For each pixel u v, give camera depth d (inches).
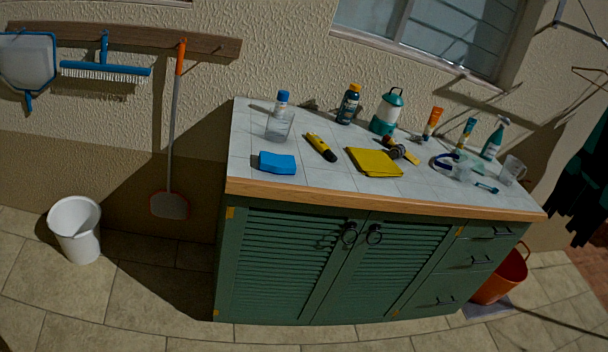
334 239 41.44
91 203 53.48
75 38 38.18
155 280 55.31
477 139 63.49
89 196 55.69
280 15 44.23
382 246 44.12
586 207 62.30
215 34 43.88
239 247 39.45
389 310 55.65
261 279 44.00
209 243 67.68
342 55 49.37
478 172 51.59
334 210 38.35
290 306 49.28
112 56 42.28
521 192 51.32
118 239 59.79
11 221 50.06
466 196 43.34
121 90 45.75
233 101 50.82
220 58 46.41
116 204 57.95
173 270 58.80
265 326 54.83
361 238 42.05
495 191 46.65
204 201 61.07
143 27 40.30
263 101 50.84
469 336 62.51
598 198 59.39
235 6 42.27
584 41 52.73
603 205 55.64
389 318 57.75
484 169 54.47
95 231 50.09
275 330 54.68
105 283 50.18
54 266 47.66
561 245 103.53
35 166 49.21
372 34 52.94
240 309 48.09
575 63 55.90
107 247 57.00
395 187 39.76
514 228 48.78
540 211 47.20
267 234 39.03
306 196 34.37
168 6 40.21
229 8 42.28
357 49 49.13
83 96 44.58
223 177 58.69
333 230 40.76
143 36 41.07
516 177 71.84
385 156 45.14
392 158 46.01
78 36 38.16
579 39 52.33
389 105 49.96
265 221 37.76
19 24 33.48
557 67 55.95
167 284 55.59
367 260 45.39
